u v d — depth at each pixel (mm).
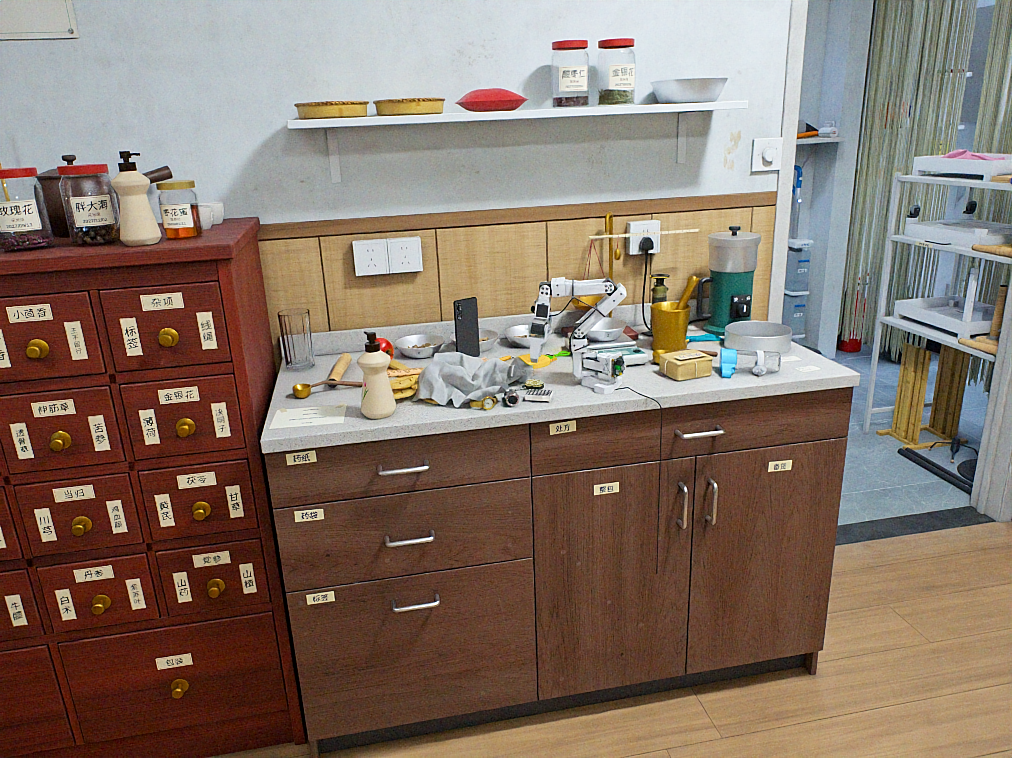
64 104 1714
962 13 3350
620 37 1899
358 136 1854
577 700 1891
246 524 1615
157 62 1723
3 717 1648
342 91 1816
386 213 1924
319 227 1897
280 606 1694
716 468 1691
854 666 1993
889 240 3110
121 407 1492
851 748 1739
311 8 1749
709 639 1842
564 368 1792
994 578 2333
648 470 1659
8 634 1590
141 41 1705
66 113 1721
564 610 1733
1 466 1484
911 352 3189
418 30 1806
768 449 1702
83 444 1497
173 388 1496
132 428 1505
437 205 1942
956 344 2816
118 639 1642
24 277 1386
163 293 1437
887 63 4152
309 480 1515
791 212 4319
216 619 1678
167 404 1504
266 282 1917
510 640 1731
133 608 1625
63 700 1670
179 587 1630
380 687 1703
